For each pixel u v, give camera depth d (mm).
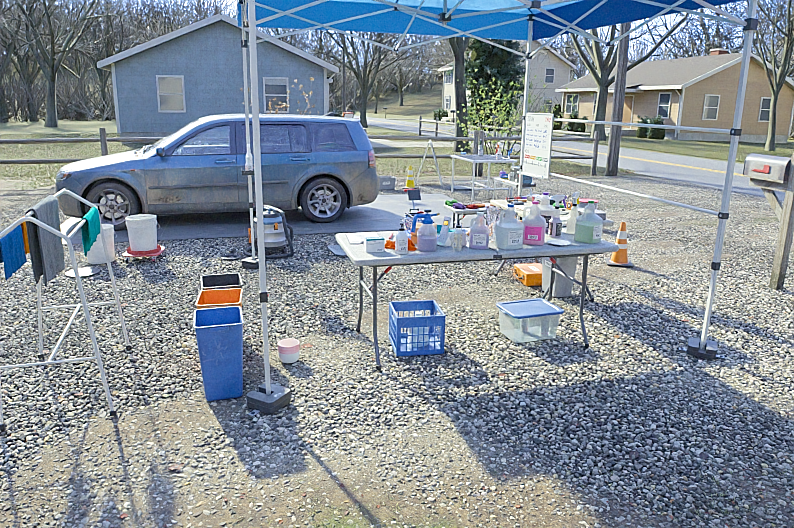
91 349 3952
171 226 7824
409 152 20822
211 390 3258
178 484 2558
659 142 30215
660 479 2660
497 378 3649
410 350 3919
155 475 2612
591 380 3632
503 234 3737
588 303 5104
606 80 30151
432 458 2799
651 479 2681
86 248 3337
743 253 6945
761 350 4109
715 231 8208
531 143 6224
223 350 3209
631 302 5110
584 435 3034
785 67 25359
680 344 4211
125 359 3837
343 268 6023
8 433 2892
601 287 5531
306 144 7998
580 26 5340
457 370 3729
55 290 5141
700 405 3339
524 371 3742
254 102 2824
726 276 5989
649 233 7967
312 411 3208
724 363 3890
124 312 4647
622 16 4746
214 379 3244
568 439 2975
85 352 3914
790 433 3044
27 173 13405
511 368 3787
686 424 3128
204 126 7646
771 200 5533
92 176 7233
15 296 4965
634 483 2626
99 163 7390
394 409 3250
